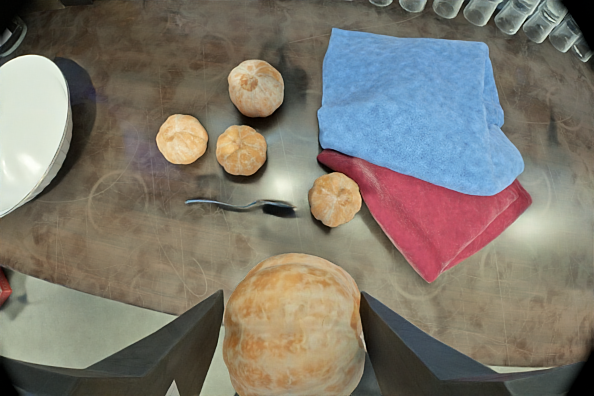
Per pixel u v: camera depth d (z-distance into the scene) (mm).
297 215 345
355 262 332
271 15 407
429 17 403
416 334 84
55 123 368
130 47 402
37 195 357
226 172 358
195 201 337
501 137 345
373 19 402
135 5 420
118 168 362
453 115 309
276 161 360
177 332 84
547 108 369
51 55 406
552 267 324
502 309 316
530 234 334
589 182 346
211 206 349
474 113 306
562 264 324
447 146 301
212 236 342
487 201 319
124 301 328
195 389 90
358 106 329
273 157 361
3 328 1278
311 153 361
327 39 396
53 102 370
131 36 406
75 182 360
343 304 104
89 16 420
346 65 370
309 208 346
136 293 329
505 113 368
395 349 85
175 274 333
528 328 310
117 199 354
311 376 92
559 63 386
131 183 358
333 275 112
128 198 354
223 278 331
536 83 378
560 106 370
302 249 336
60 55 405
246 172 329
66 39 412
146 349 74
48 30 419
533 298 317
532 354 304
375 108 322
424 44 348
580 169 350
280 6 410
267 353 94
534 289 320
